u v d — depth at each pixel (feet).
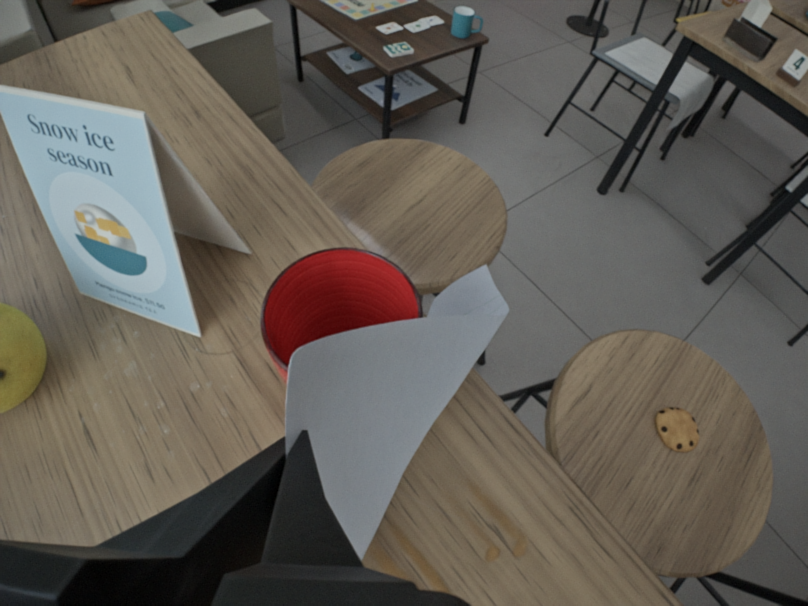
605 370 1.855
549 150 6.287
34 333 0.735
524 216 5.531
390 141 2.536
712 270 5.009
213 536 0.239
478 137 6.306
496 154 6.133
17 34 2.743
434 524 0.733
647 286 5.096
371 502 0.608
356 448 0.529
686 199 6.006
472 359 0.737
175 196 0.797
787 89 3.380
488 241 2.186
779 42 3.993
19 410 0.768
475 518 0.742
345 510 0.532
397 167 2.421
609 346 1.919
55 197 0.712
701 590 3.373
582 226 5.524
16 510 0.674
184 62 1.414
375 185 2.334
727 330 4.849
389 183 2.350
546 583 0.691
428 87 6.057
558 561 0.711
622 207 5.781
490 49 7.755
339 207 2.233
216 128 1.232
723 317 4.945
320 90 6.663
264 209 1.077
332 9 5.407
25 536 0.654
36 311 0.883
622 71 5.004
